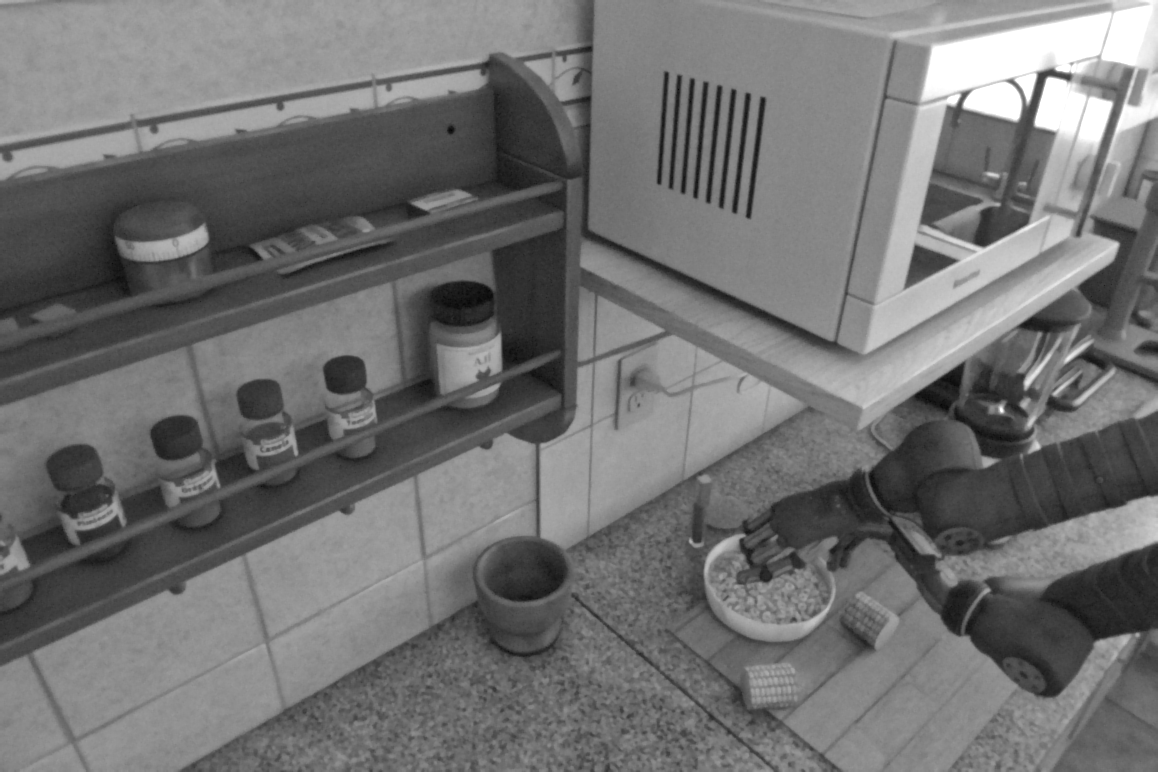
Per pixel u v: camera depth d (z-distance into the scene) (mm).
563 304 838
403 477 791
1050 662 837
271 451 729
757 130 727
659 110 804
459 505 1043
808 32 658
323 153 715
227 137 659
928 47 591
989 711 1000
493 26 798
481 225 751
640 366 1148
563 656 1064
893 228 664
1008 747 962
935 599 936
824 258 720
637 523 1277
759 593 1101
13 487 674
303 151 702
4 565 601
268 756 934
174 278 603
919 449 886
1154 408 1542
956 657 1069
